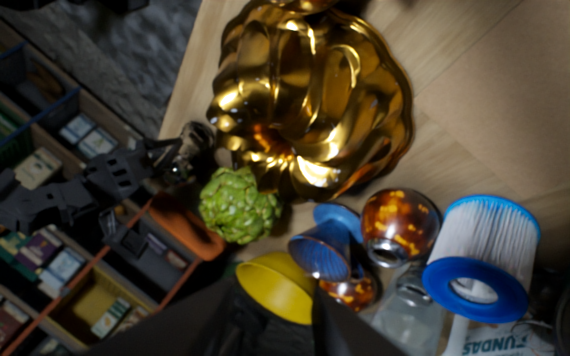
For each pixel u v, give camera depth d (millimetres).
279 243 768
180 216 728
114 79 2139
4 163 2161
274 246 786
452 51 360
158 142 536
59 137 2426
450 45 357
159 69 784
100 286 2131
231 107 409
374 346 93
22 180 2028
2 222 451
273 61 381
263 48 397
